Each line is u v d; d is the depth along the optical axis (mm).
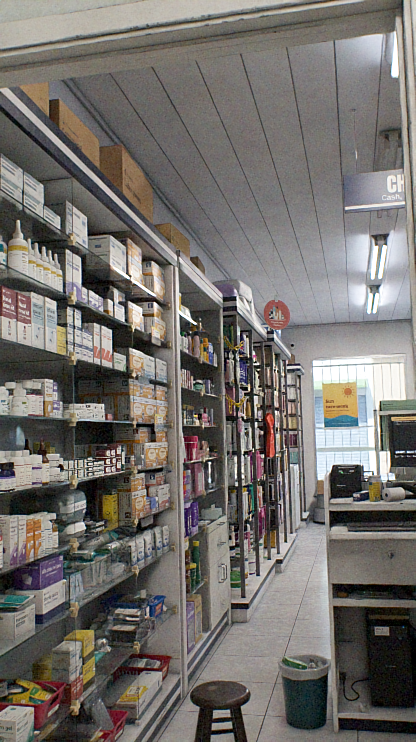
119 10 1410
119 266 2783
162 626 3309
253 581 5264
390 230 5579
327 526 2934
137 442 2987
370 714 2837
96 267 2686
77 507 2262
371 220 5304
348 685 3171
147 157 4005
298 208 4977
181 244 3907
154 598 3246
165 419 3341
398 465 3141
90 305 2447
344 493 3155
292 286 7597
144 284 3273
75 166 2264
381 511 3301
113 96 3284
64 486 2850
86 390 2869
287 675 2918
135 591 3352
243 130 3686
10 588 2031
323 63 3041
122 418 2826
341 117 3565
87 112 3361
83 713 2546
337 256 6351
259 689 3366
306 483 10071
